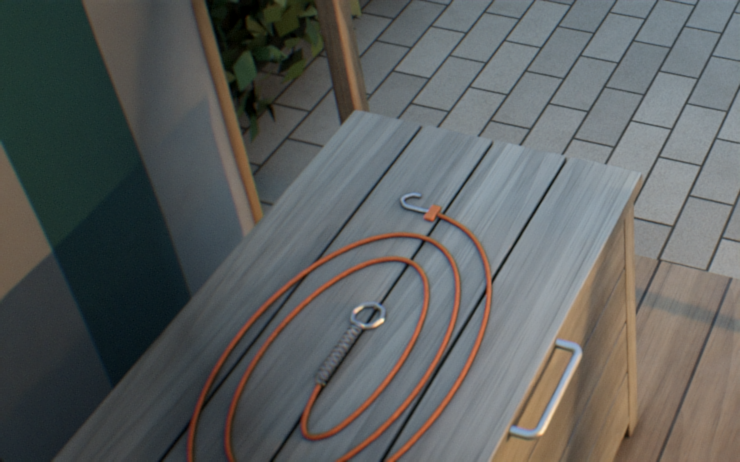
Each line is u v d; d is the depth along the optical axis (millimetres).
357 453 1384
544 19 3083
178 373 1474
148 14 1782
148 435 1403
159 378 1468
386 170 1773
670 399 2144
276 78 2885
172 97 1867
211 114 1974
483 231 1668
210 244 2038
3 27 1536
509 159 1788
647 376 2185
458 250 1640
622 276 1820
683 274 2383
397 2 3143
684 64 2932
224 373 1474
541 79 2883
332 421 1418
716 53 2968
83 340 1772
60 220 1685
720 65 2929
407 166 1775
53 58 1625
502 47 2986
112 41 1726
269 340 1508
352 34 2214
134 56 1773
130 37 1757
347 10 2180
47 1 1597
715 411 2124
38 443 1721
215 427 1411
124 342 1862
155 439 1398
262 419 1420
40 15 1590
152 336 1925
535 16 3094
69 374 1755
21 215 1616
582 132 2728
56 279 1697
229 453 1376
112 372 1850
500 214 1695
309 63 2932
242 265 1617
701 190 2576
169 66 1848
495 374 1473
